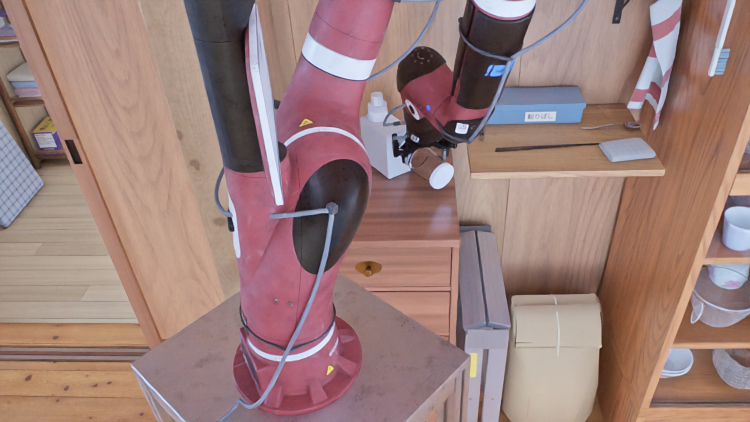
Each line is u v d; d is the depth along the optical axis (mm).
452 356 970
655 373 1401
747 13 975
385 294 1360
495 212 1691
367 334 1016
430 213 1320
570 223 1702
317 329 861
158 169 1574
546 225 1711
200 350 1007
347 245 779
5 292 2372
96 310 2267
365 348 992
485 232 1656
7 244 2619
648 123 1413
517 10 777
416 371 950
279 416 897
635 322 1516
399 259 1293
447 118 999
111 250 1744
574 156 1288
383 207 1346
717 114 1082
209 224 1137
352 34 815
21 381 2015
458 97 935
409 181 1422
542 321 1614
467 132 1005
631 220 1537
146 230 1706
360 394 921
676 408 1478
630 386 1554
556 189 1633
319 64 842
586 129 1373
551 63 1414
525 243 1755
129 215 1675
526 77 1439
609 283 1724
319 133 789
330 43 824
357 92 880
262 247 772
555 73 1429
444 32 1381
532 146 1316
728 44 1038
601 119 1408
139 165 1569
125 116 1480
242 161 700
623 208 1597
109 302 2297
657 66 1313
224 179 1072
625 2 1273
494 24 793
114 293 2336
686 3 1199
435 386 925
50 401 1944
